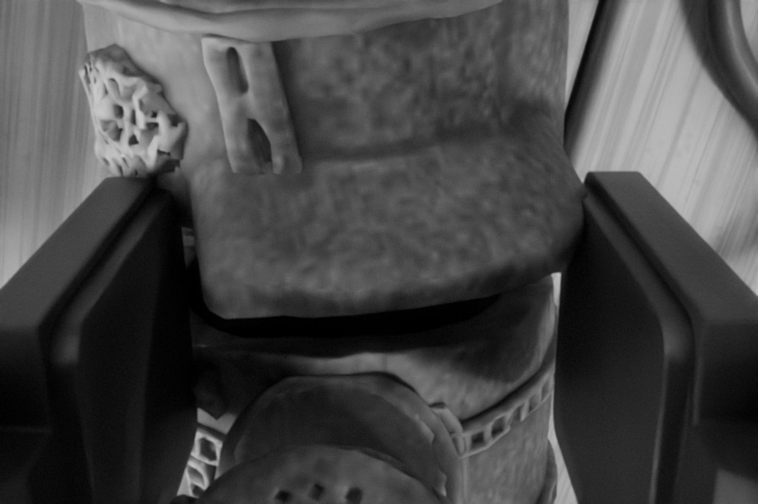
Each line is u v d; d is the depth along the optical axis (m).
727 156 0.167
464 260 0.086
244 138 0.089
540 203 0.091
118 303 0.077
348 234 0.087
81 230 0.083
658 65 0.160
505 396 0.114
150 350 0.088
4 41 0.161
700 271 0.072
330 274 0.085
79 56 0.162
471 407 0.111
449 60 0.089
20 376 0.066
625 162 0.168
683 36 0.158
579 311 0.095
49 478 0.066
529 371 0.117
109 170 0.103
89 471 0.070
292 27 0.083
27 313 0.066
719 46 0.153
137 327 0.083
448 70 0.089
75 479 0.070
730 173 0.168
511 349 0.111
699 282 0.070
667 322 0.067
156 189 0.099
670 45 0.159
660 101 0.163
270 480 0.080
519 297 0.120
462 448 0.110
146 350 0.086
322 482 0.080
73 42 0.161
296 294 0.086
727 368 0.065
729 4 0.150
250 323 0.151
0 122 0.167
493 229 0.088
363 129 0.089
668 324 0.067
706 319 0.064
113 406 0.075
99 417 0.072
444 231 0.087
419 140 0.091
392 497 0.080
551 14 0.097
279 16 0.083
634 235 0.081
